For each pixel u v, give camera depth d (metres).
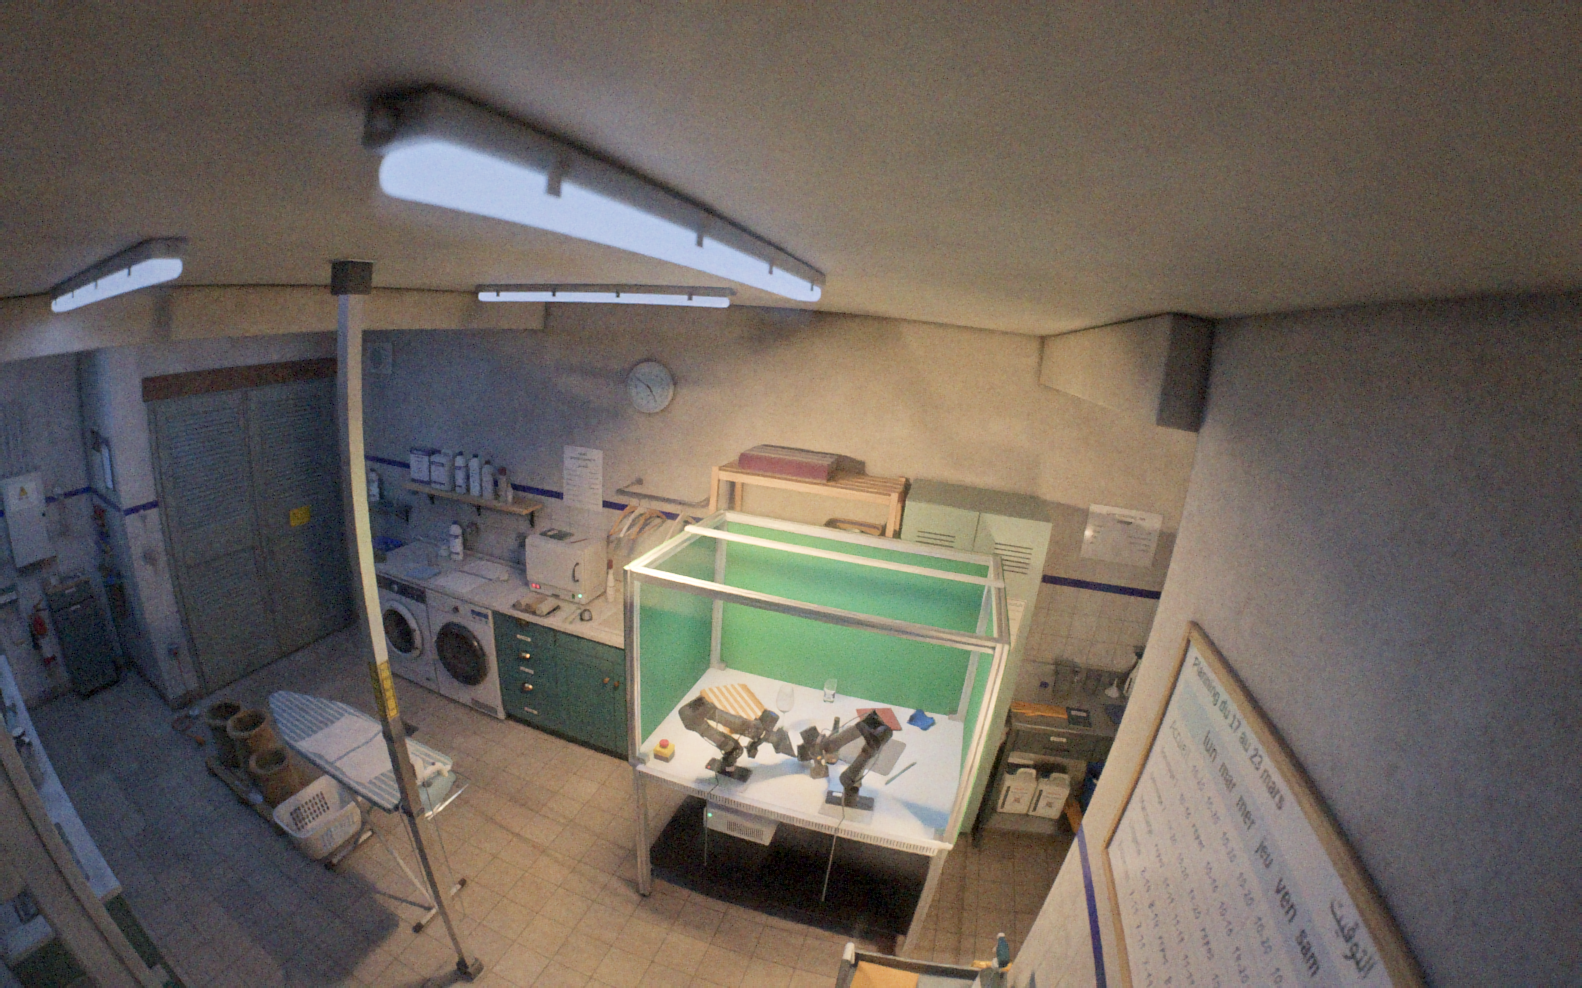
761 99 0.359
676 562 2.570
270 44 0.203
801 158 0.491
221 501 3.246
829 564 2.886
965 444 3.180
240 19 0.168
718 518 2.855
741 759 2.434
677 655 2.716
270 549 3.661
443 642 3.709
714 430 3.532
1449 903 0.250
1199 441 1.111
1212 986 0.547
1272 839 0.562
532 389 3.807
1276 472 0.779
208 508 3.135
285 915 1.849
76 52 0.119
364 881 2.224
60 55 0.112
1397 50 0.127
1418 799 0.344
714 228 0.776
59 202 0.313
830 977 2.214
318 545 4.177
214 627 3.212
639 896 2.569
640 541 3.819
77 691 2.498
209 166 0.373
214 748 2.677
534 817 2.967
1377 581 0.498
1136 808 1.037
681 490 3.668
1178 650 1.019
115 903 0.934
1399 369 0.484
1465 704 0.319
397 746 1.608
